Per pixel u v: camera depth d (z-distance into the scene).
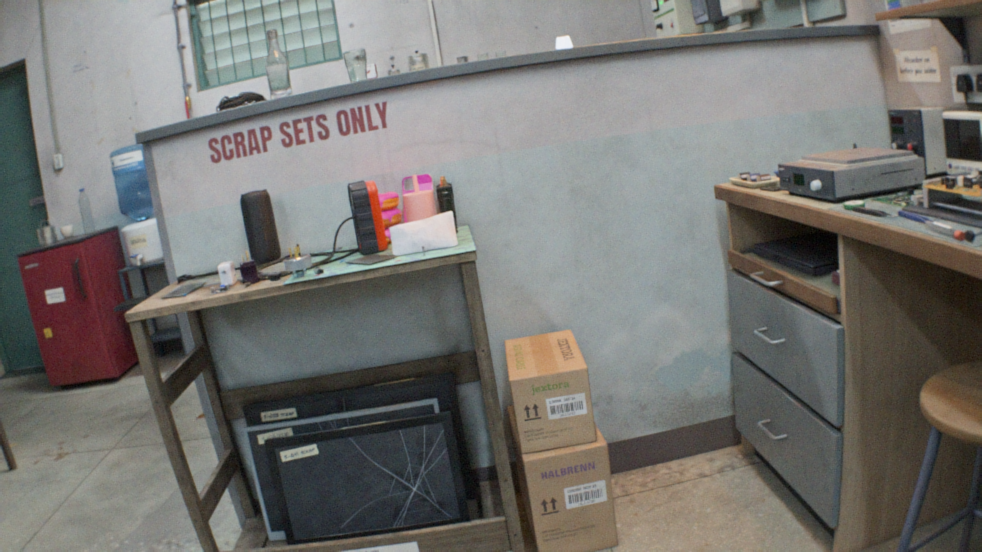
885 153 1.290
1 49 3.634
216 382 1.785
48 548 1.825
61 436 2.840
